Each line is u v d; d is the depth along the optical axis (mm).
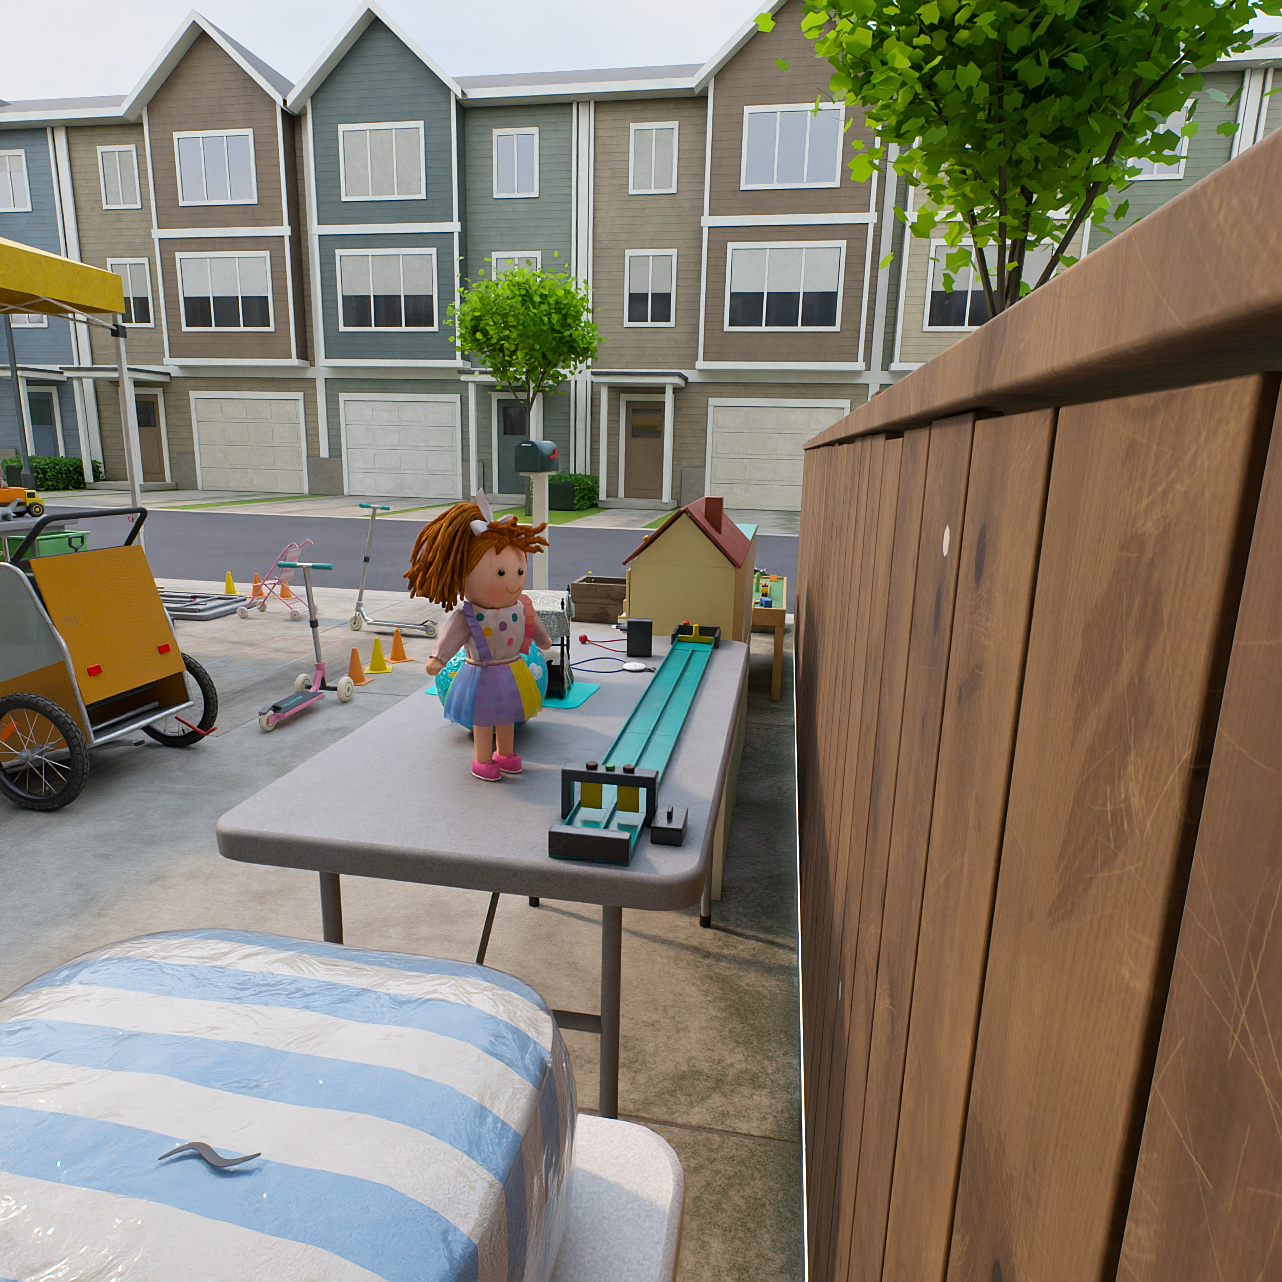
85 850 2477
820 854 1502
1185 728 203
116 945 542
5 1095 403
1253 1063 167
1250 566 179
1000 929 348
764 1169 1431
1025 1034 308
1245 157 168
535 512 5915
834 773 1295
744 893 2325
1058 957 279
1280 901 161
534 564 5997
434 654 1086
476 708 1118
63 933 2061
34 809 2732
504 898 2269
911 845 573
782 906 2263
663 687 1638
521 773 1200
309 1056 433
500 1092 425
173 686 3191
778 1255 1279
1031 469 345
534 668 1308
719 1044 1731
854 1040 826
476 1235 353
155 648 3044
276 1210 349
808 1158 1334
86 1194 352
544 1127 432
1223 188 176
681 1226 516
